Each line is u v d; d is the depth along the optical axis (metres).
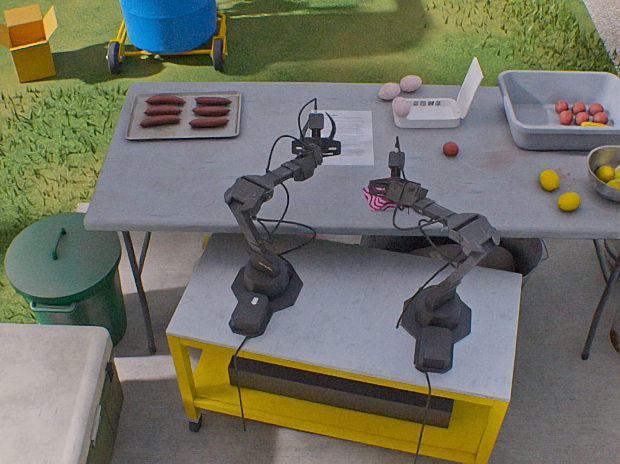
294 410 2.495
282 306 2.327
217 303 2.347
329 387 2.438
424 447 2.410
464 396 2.146
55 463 2.162
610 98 2.723
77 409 2.286
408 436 2.425
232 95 2.812
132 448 2.635
